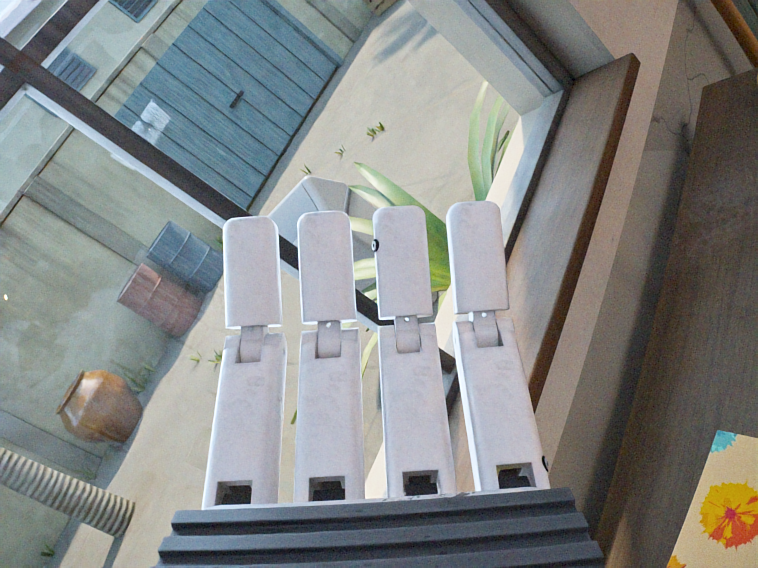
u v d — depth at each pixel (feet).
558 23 2.390
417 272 0.464
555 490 0.319
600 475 2.075
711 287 1.956
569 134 2.367
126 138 1.485
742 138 2.200
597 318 2.143
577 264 1.947
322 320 0.461
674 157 2.627
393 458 0.391
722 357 1.777
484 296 0.461
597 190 2.060
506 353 0.441
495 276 0.463
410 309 0.461
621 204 2.315
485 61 2.765
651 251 2.415
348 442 0.400
